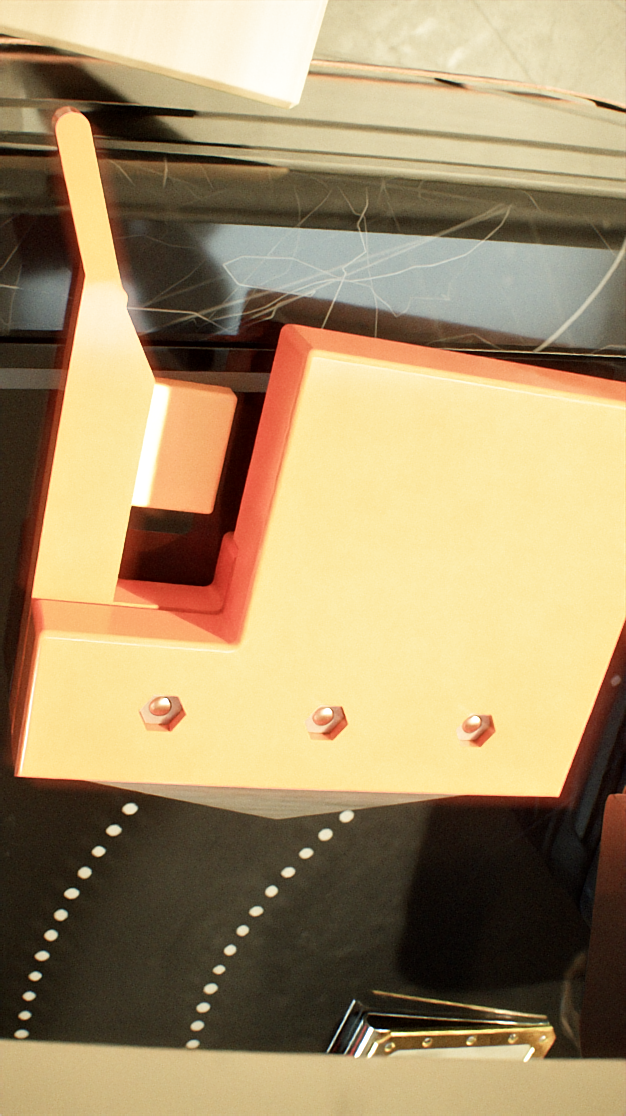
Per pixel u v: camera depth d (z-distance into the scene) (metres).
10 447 0.202
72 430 0.193
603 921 0.116
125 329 0.188
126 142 0.211
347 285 0.204
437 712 0.220
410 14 1.072
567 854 0.278
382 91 0.446
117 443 0.196
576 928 0.290
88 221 0.180
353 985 0.278
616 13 1.119
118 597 0.210
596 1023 0.116
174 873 0.250
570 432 0.203
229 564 0.213
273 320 0.204
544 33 1.110
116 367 0.191
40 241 0.188
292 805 0.235
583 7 1.109
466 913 0.277
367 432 0.193
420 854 0.266
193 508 0.209
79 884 0.245
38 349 0.197
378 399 0.191
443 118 0.348
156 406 0.200
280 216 0.197
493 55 1.107
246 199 0.195
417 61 1.092
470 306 0.212
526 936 0.286
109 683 0.200
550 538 0.211
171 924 0.256
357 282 0.205
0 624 0.216
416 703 0.218
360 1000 0.281
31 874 0.241
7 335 0.193
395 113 0.345
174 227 0.193
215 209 0.194
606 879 0.116
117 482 0.199
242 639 0.203
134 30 0.196
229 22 0.200
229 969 0.266
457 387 0.194
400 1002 0.285
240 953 0.264
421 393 0.192
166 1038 0.270
